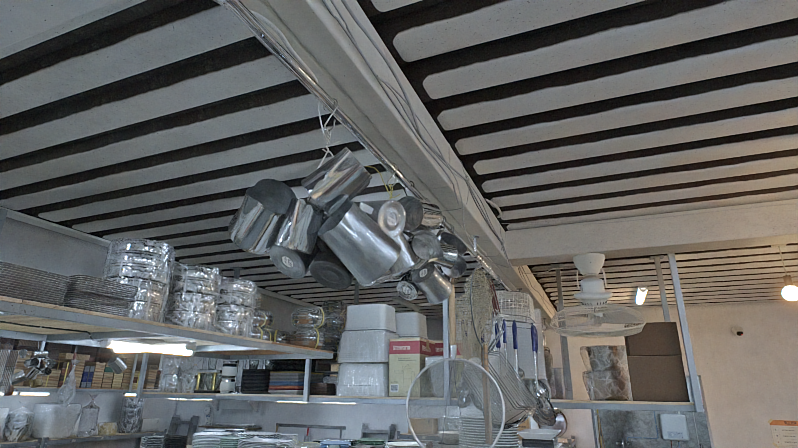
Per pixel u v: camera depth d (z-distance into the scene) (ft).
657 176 6.547
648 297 14.314
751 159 6.143
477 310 7.083
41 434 15.989
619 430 25.540
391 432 17.618
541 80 4.782
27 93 4.920
